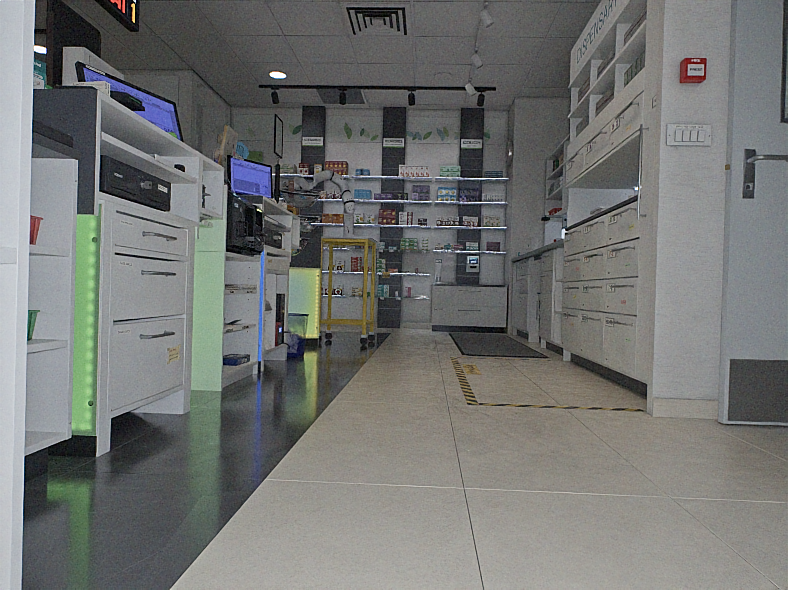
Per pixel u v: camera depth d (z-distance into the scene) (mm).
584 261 3555
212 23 5049
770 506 1292
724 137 2227
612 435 1916
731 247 2108
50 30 2185
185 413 2070
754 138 2103
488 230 7208
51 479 1336
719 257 2230
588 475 1479
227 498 1247
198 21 5020
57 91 1474
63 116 1473
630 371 2719
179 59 5873
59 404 1398
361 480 1390
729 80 2138
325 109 7260
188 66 6055
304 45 5451
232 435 1778
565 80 6151
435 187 7237
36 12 4935
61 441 1518
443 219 7075
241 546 1018
